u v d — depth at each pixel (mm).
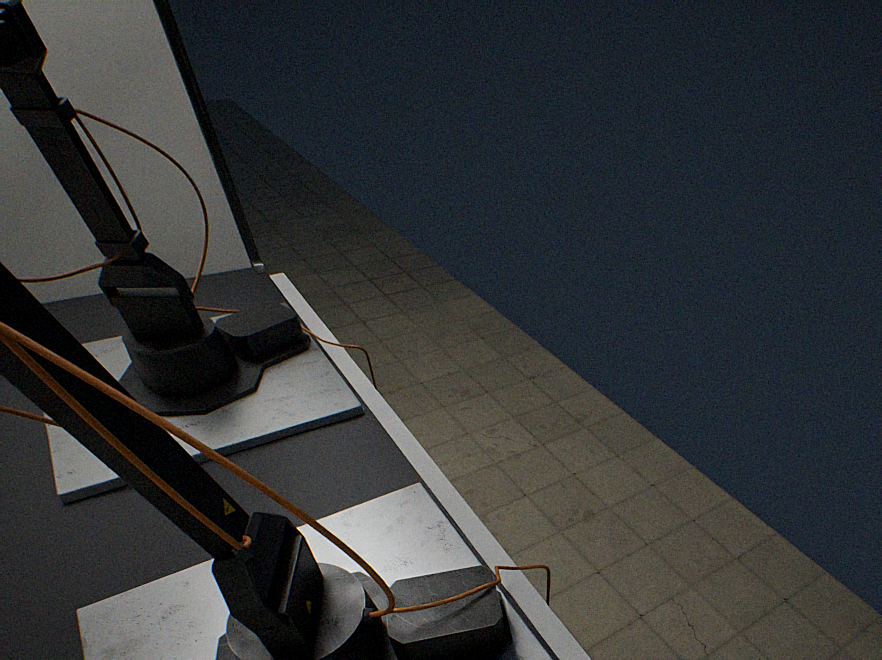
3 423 818
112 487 742
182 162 1037
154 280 762
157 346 803
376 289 2778
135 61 925
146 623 596
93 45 889
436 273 2942
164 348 801
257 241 3063
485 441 2040
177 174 1043
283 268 2865
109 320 1026
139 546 685
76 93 910
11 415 831
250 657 488
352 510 726
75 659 581
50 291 1046
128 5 883
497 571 644
